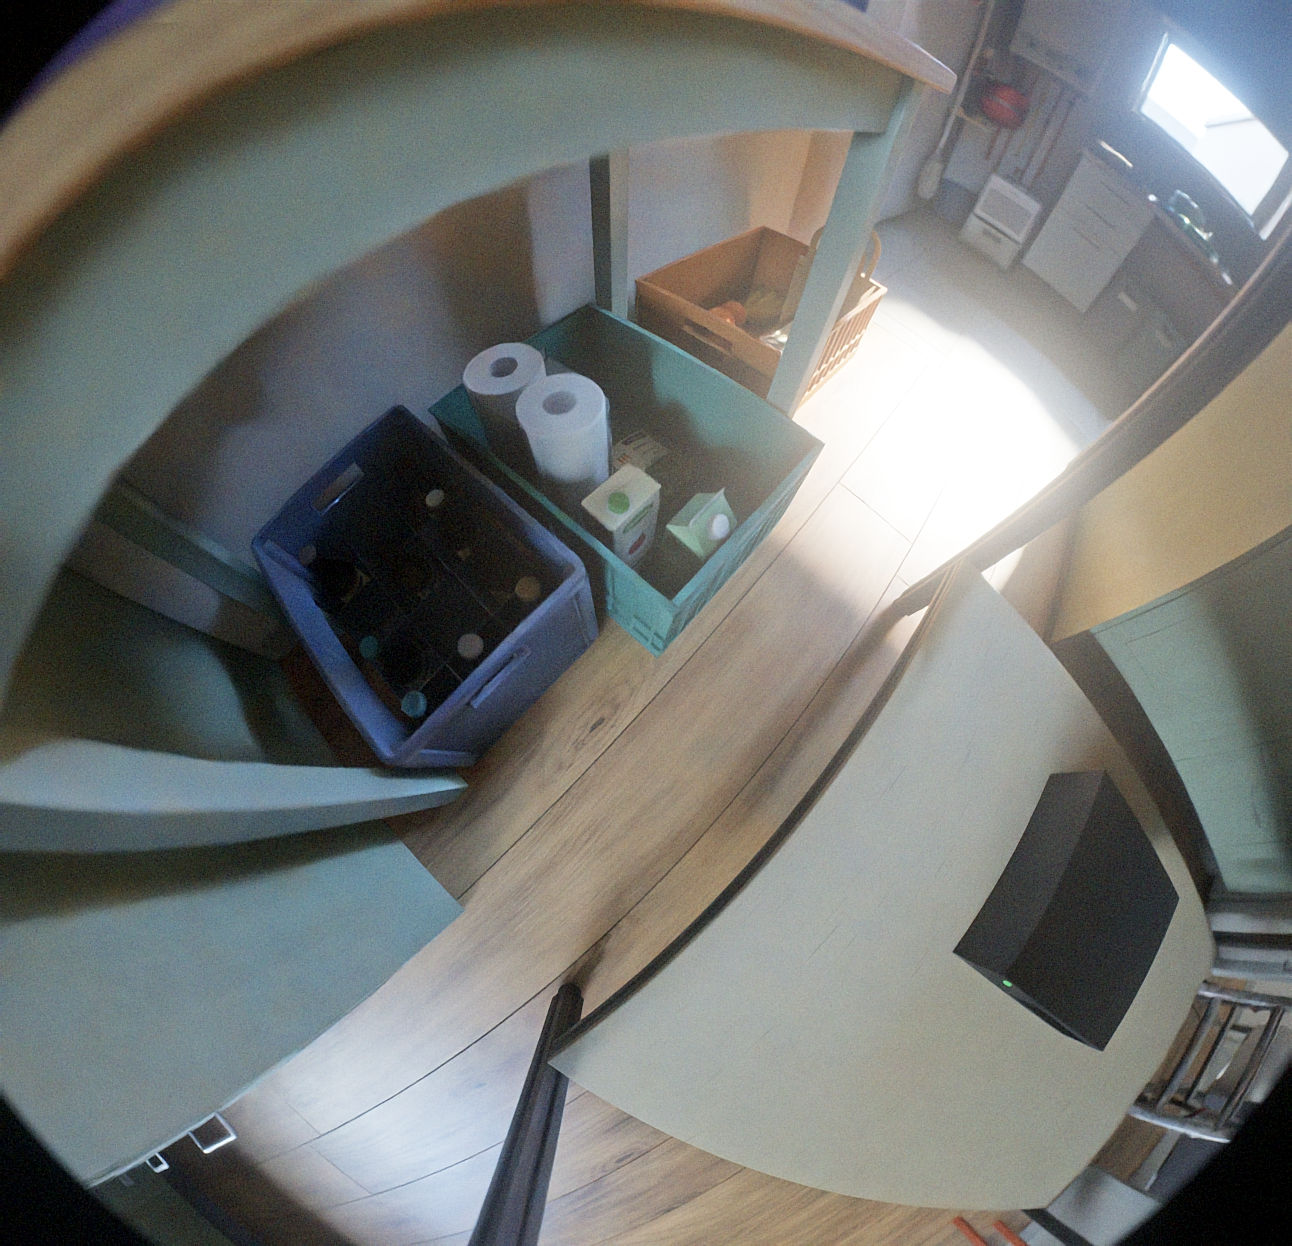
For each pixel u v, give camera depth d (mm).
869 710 495
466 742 555
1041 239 1062
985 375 1008
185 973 135
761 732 675
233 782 204
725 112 128
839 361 889
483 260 501
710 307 949
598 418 486
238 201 51
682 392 704
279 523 498
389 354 507
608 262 590
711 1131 282
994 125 911
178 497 361
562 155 110
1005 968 266
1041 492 386
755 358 688
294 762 511
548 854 608
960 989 334
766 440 653
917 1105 268
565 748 663
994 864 391
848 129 183
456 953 544
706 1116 293
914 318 1075
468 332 586
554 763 655
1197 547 354
